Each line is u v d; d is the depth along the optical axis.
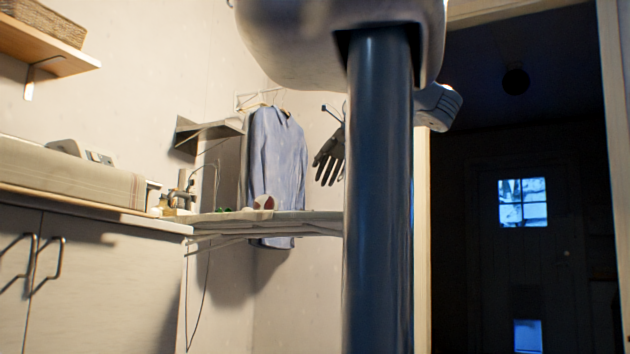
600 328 4.402
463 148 5.701
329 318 2.692
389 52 0.925
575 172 5.092
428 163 2.655
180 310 2.442
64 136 1.965
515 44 3.815
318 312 2.729
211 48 2.772
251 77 3.085
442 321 5.447
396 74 0.920
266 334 2.857
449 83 4.538
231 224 1.812
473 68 4.231
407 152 0.916
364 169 0.889
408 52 0.959
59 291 1.263
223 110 2.828
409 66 0.960
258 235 1.944
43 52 1.758
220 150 2.783
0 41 1.691
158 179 2.374
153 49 2.399
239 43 3.000
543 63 4.095
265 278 2.933
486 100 4.882
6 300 1.150
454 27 2.747
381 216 0.866
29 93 1.848
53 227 1.260
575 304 4.979
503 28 3.601
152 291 1.524
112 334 1.390
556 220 5.205
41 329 1.216
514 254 5.335
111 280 1.399
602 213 4.851
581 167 5.087
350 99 0.939
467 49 3.919
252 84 3.089
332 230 1.656
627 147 2.169
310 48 1.000
